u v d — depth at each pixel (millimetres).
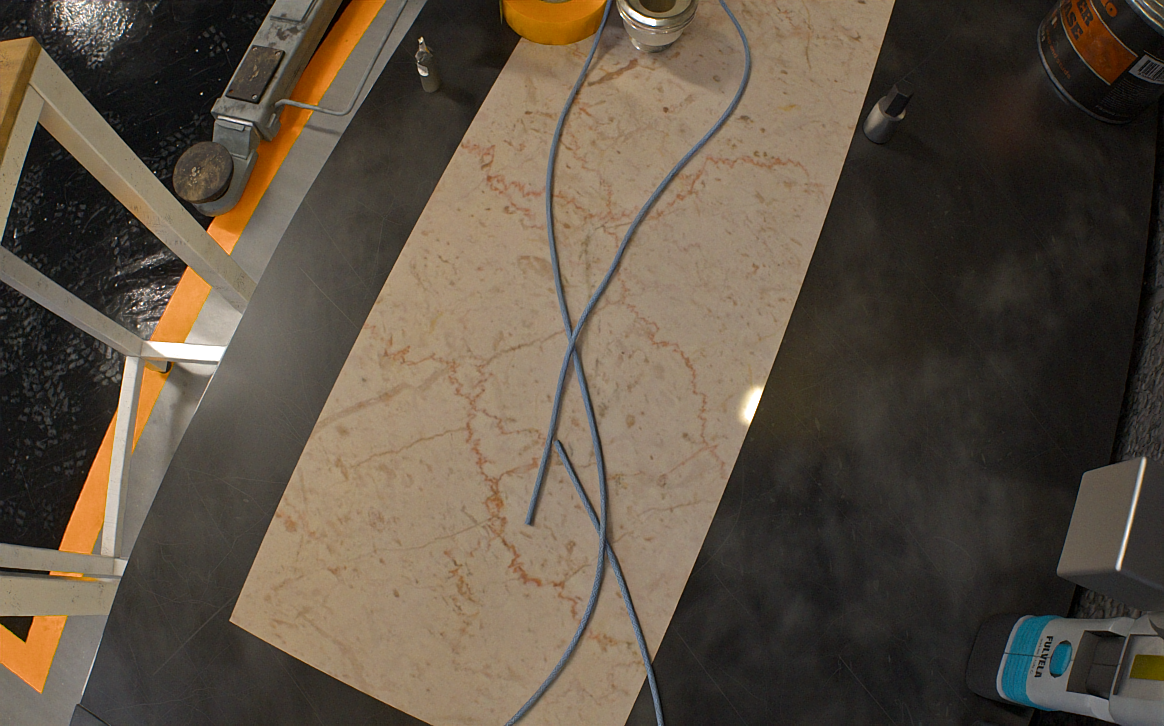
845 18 477
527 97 454
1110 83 435
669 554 399
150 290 1535
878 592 398
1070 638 306
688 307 428
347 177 441
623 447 410
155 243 1559
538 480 402
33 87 513
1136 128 472
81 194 1581
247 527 395
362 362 416
